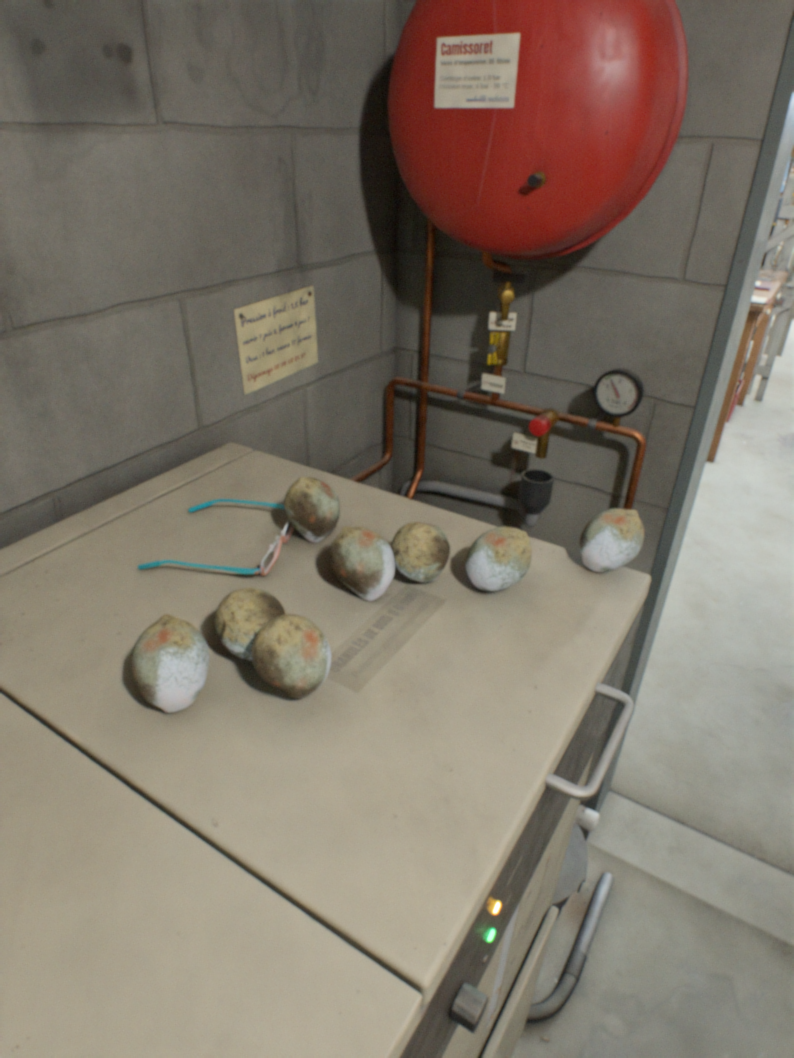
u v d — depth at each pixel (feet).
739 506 10.969
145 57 2.459
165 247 2.796
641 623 4.443
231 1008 1.174
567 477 4.292
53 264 2.412
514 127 2.621
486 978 2.195
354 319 4.090
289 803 1.548
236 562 2.412
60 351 2.539
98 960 1.238
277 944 1.273
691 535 10.137
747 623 8.302
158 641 1.702
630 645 2.464
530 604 2.223
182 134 2.696
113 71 2.372
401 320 4.462
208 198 2.905
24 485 2.579
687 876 5.413
